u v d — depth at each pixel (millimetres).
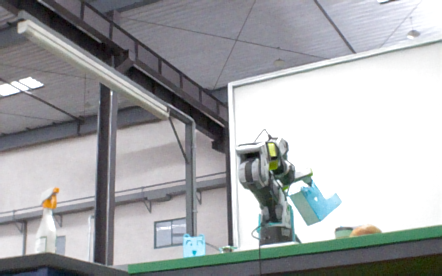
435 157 2641
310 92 2979
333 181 2802
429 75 2758
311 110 2950
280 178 2204
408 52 2831
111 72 3516
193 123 4183
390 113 2783
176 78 20599
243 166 1948
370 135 2792
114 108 17858
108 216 16703
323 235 2748
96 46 18862
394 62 2846
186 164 4103
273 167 2128
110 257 16443
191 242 2417
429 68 2767
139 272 2111
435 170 2625
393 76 2828
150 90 21065
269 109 3044
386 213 2660
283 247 1926
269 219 1975
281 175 2191
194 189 4035
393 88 2811
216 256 2010
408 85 2786
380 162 2737
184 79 21056
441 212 2564
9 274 2163
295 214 2831
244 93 3129
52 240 2111
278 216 2065
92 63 3351
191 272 2041
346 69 2936
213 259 2012
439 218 2560
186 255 2345
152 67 19423
